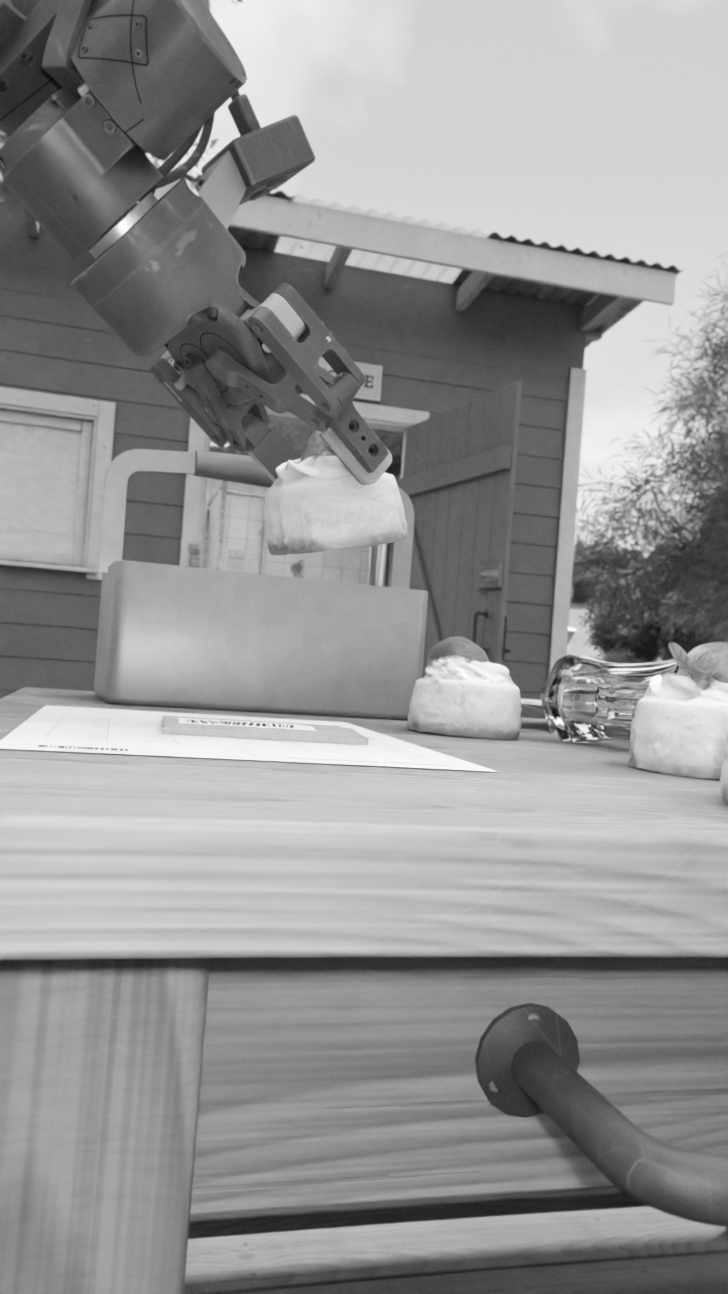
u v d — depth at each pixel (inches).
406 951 10.60
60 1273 11.19
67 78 17.07
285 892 10.25
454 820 11.27
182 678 30.15
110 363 166.19
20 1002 11.06
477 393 182.68
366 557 303.60
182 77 16.61
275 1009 12.38
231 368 19.26
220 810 10.77
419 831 10.64
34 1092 11.11
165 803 10.99
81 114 17.02
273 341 17.89
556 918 11.02
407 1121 12.81
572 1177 13.39
